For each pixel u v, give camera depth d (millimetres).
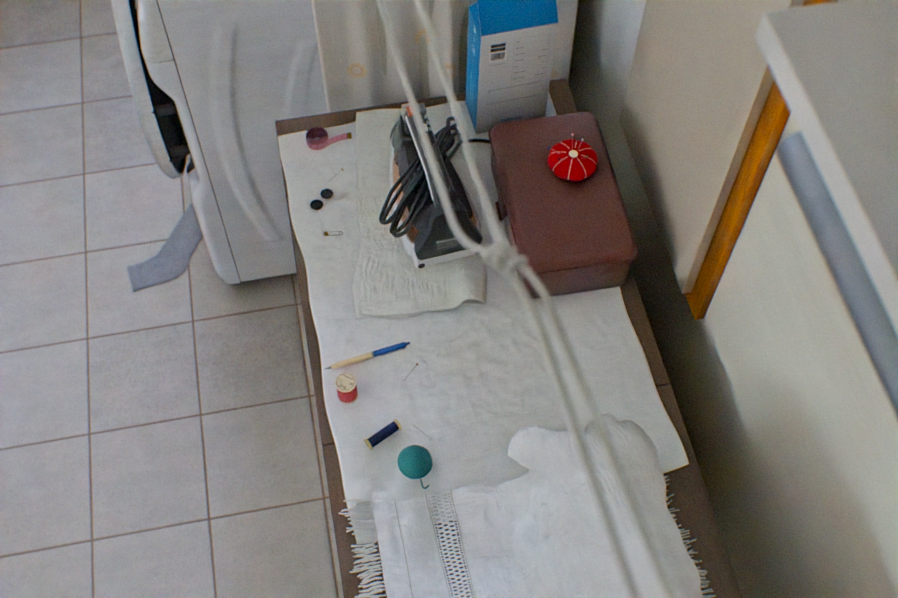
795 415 1415
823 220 659
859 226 572
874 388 1192
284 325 2531
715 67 1404
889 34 635
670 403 1593
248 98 2044
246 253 2473
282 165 1830
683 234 1634
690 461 1544
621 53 1910
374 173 1813
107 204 2718
